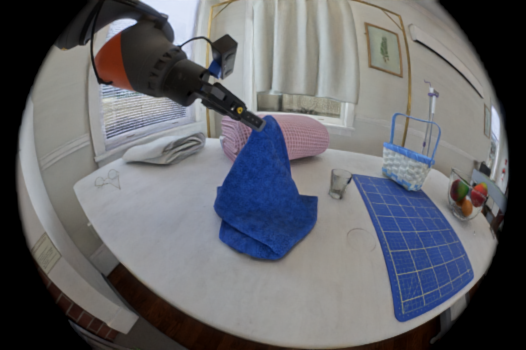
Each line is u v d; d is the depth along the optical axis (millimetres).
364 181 402
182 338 365
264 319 114
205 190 357
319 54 973
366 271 156
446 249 117
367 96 1268
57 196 263
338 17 733
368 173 460
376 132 1391
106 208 245
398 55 885
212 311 118
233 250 208
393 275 133
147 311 442
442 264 97
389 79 1084
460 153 889
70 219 346
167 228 233
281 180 280
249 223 226
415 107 1077
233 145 461
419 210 250
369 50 999
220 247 211
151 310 460
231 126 448
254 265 185
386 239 199
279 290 150
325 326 98
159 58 145
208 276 163
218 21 1262
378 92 1202
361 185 380
